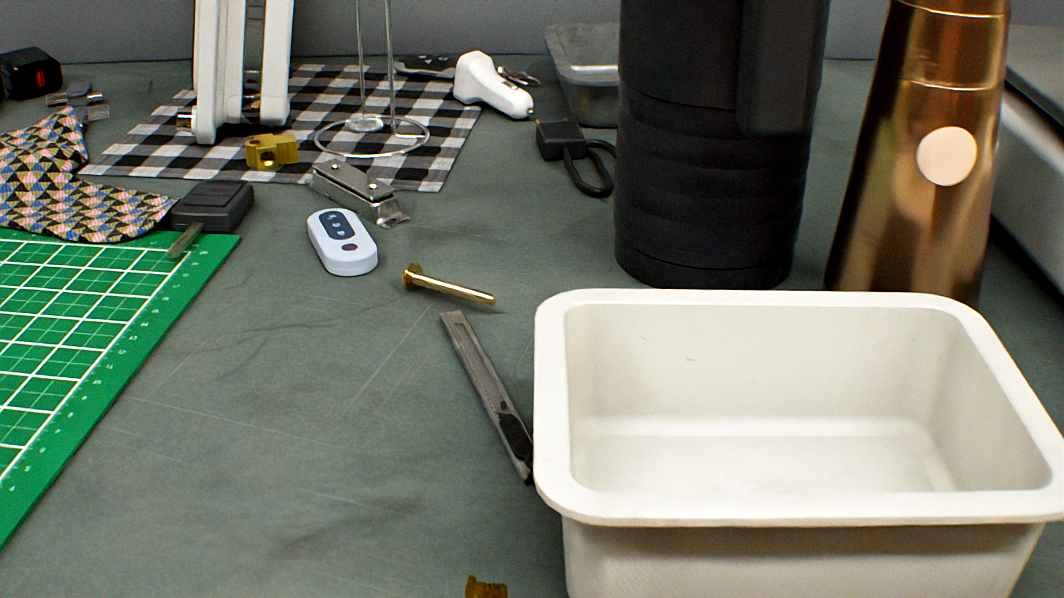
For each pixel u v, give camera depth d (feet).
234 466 1.401
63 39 2.905
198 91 2.251
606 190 2.139
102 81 2.803
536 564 1.250
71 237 1.943
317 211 2.083
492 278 1.851
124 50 2.928
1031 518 1.030
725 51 1.580
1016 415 1.178
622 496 1.053
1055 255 1.728
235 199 2.019
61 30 2.892
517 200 2.130
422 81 2.755
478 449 1.439
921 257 1.556
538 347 1.288
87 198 2.106
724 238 1.733
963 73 1.439
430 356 1.637
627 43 1.689
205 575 1.224
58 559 1.238
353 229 1.933
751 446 1.425
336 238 1.900
